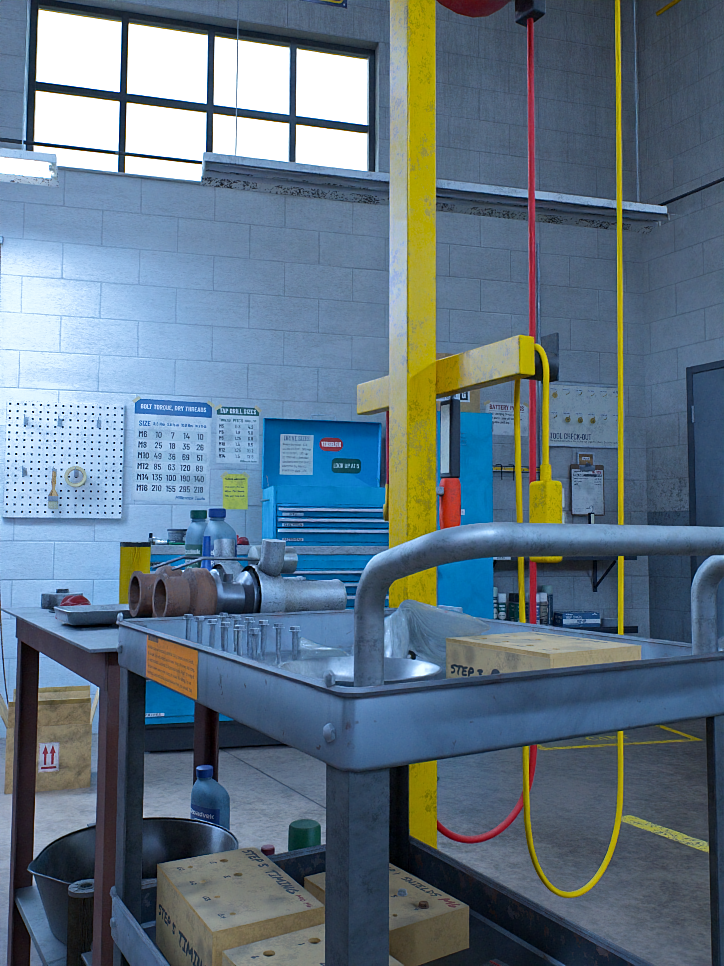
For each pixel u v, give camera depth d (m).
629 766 3.861
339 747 0.592
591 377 5.352
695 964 2.045
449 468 1.464
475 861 2.700
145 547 1.773
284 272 4.895
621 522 1.516
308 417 4.874
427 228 1.447
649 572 5.354
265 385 4.823
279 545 1.412
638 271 5.490
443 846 2.833
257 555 1.564
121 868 1.052
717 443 4.968
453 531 0.540
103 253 4.645
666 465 5.274
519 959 1.009
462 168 5.223
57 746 3.464
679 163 5.281
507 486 5.157
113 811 1.268
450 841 2.880
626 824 3.063
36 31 4.712
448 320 5.133
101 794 1.279
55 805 3.253
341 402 4.929
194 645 0.840
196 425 4.709
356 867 0.586
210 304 4.775
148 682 4.022
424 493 1.412
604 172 5.475
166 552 4.071
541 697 0.676
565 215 4.344
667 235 5.338
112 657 1.280
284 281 4.892
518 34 5.384
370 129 5.173
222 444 4.739
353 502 4.422
